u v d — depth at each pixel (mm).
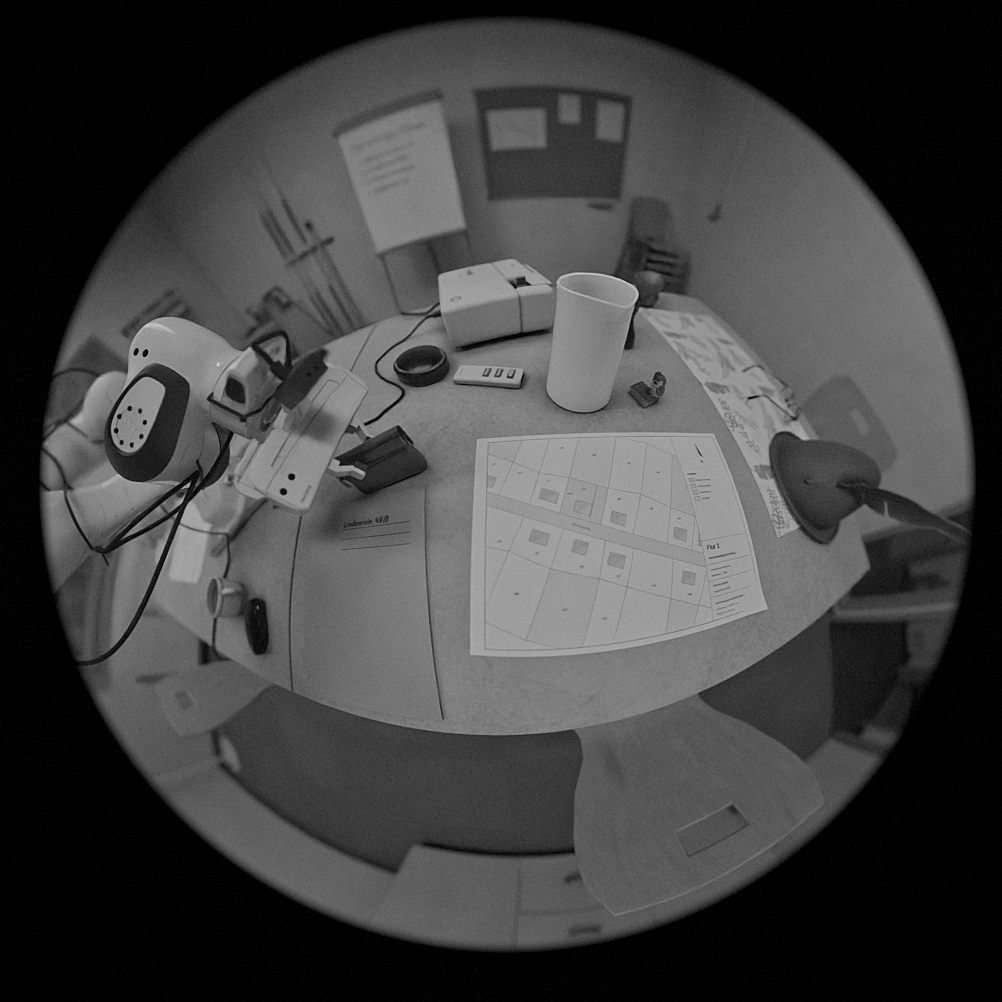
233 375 99
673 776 153
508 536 272
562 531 268
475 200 1054
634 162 672
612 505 273
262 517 327
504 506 288
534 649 215
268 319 1228
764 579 198
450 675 209
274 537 305
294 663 212
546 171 841
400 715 185
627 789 163
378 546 279
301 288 1327
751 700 496
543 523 274
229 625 233
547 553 259
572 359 259
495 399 366
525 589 244
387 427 370
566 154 701
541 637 220
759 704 471
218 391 110
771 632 166
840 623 460
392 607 244
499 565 259
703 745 183
